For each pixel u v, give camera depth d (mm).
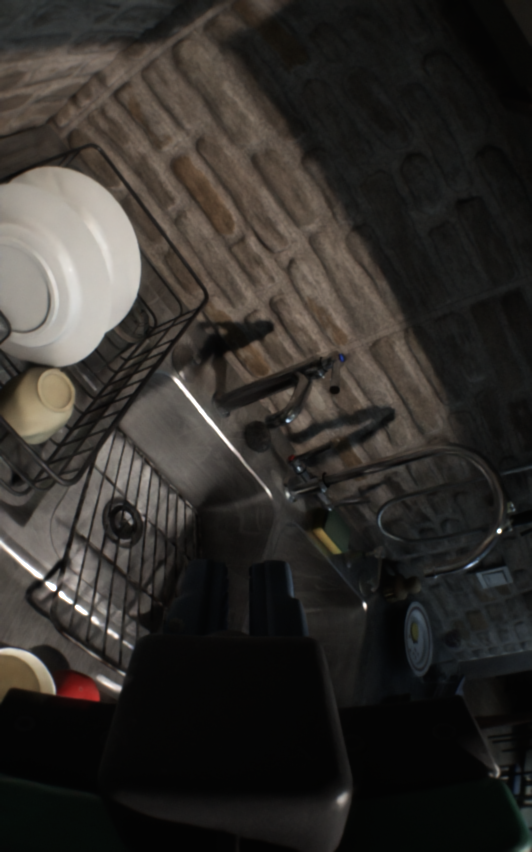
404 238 708
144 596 813
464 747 59
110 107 653
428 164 622
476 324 771
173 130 668
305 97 597
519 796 3508
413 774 55
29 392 474
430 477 1012
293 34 532
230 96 614
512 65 491
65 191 425
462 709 67
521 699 6663
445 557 1171
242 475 900
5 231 386
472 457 773
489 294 733
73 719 63
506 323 756
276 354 906
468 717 65
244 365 939
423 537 1141
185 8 523
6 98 476
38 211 382
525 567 1143
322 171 666
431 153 612
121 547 807
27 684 399
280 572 129
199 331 883
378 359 861
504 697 5676
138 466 898
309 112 613
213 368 880
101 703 67
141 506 875
